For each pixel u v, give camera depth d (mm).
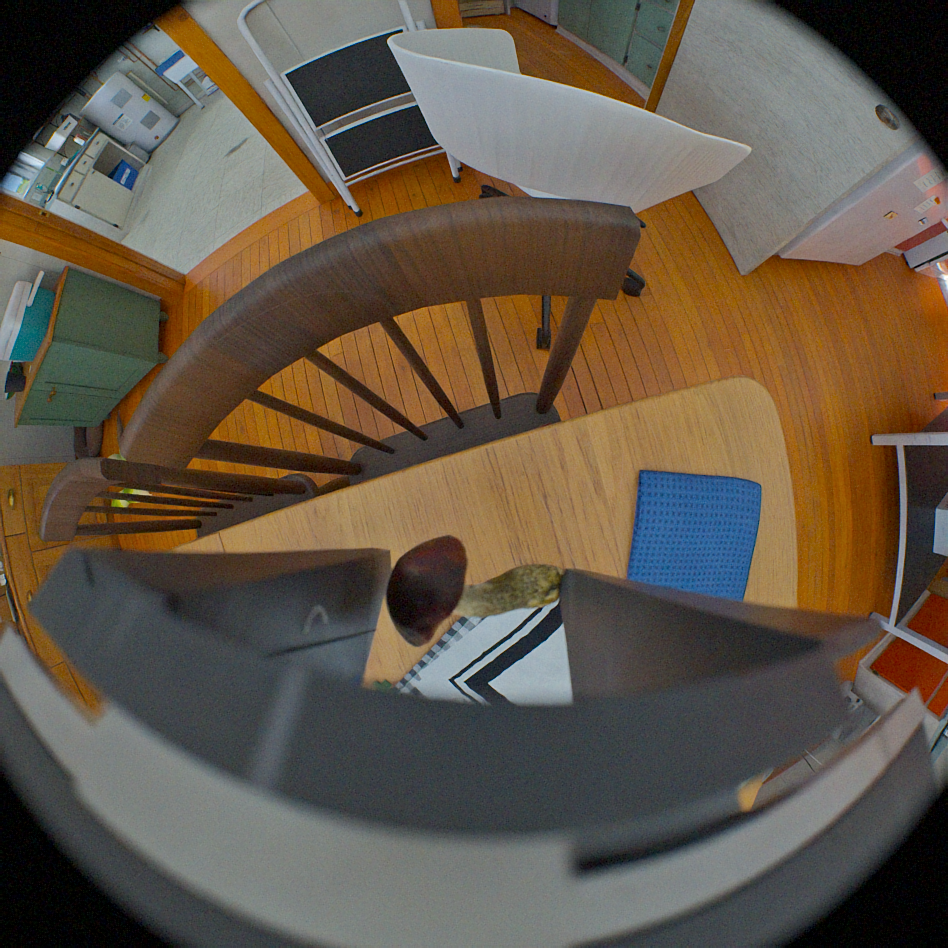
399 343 291
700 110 532
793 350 911
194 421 234
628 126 226
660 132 221
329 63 368
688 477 272
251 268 1085
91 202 680
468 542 298
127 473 228
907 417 814
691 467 277
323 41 299
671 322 963
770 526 271
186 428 232
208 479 365
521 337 1013
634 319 977
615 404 1000
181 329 1135
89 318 630
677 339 965
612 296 223
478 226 160
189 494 465
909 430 816
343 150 707
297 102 463
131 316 870
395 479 301
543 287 222
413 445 603
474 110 274
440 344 1036
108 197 825
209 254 1105
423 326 1038
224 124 1071
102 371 829
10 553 442
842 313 852
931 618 599
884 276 753
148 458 217
